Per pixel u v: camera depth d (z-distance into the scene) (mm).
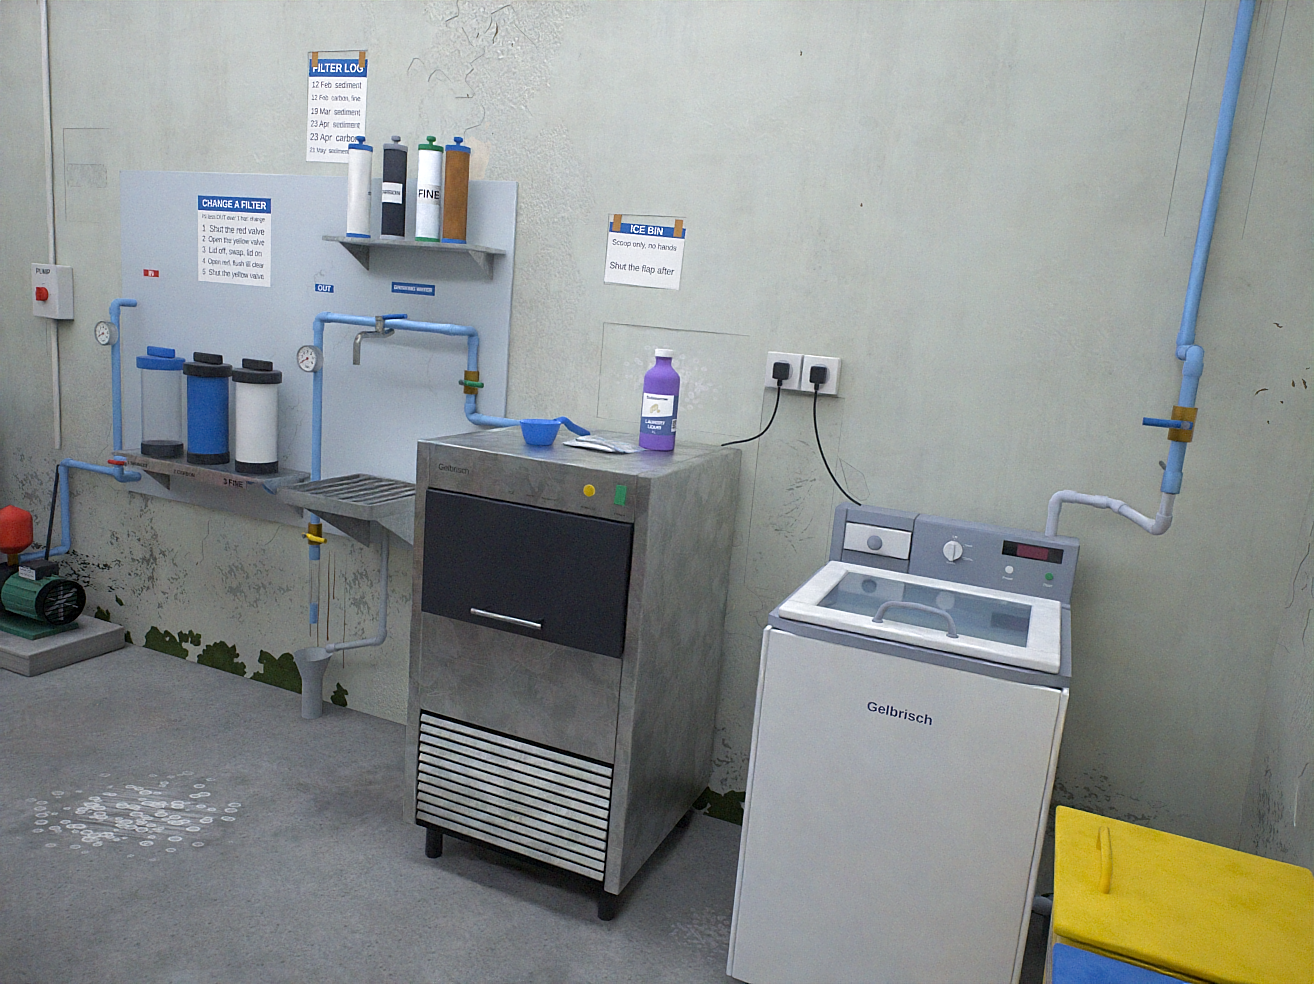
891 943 1709
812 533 2304
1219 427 1929
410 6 2549
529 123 2457
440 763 2124
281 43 2736
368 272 2709
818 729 1709
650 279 2380
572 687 1954
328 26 2663
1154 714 2051
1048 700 1543
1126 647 2055
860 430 2221
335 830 2308
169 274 3020
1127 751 2083
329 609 2962
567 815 2003
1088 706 2103
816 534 2300
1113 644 2065
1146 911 1259
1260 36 1815
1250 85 1831
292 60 2729
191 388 2836
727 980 1901
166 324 3056
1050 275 2015
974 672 1584
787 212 2220
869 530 2124
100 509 3322
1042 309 2030
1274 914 1277
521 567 1950
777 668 1724
